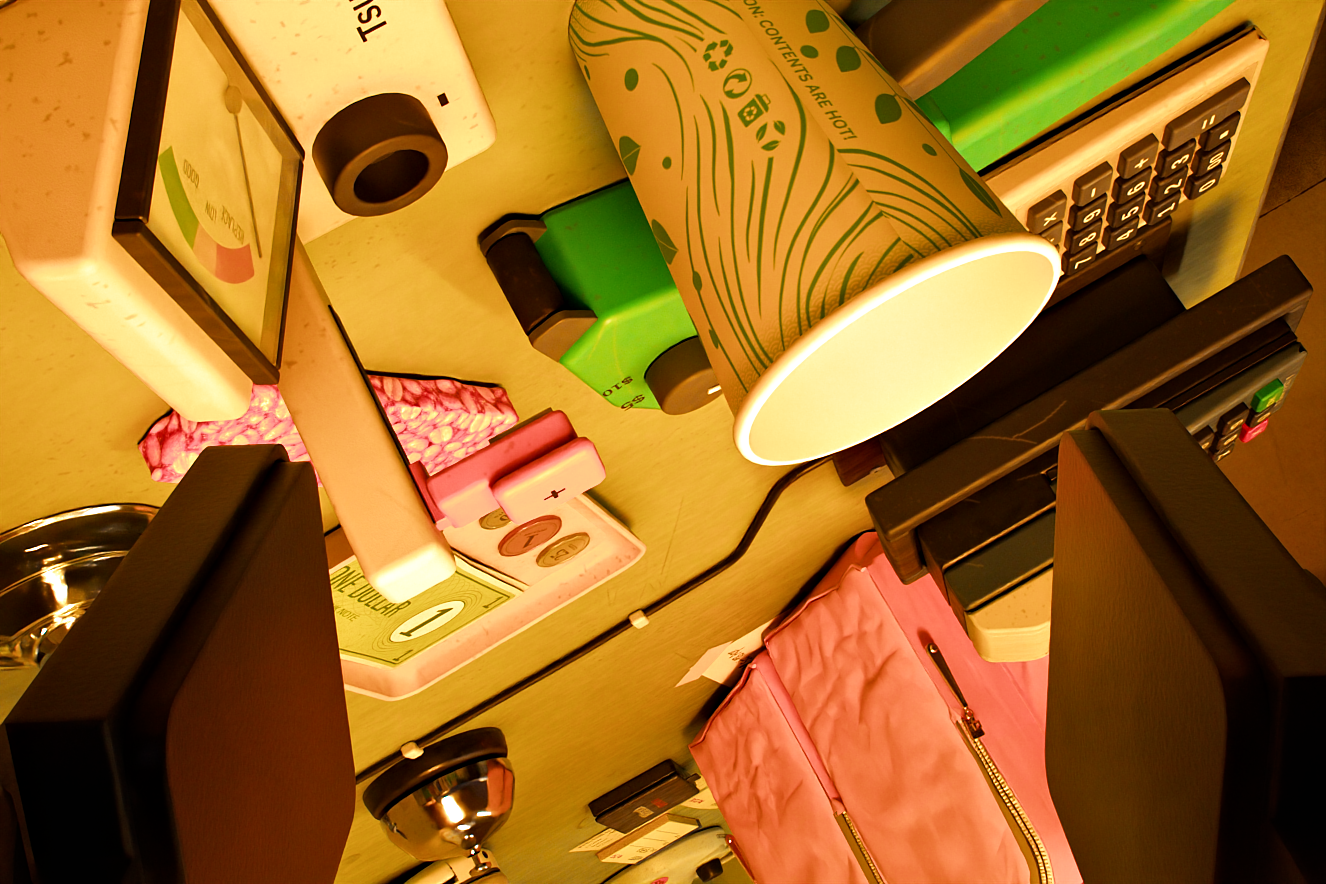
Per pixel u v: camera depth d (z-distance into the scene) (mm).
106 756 80
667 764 1193
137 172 261
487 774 861
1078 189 570
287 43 316
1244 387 676
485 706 831
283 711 105
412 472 323
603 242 442
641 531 722
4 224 258
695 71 347
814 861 1005
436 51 340
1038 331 704
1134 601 97
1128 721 99
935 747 864
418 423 487
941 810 873
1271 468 2833
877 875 965
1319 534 2785
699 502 727
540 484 314
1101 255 691
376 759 830
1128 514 99
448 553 319
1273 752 80
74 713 80
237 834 93
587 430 595
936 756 864
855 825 955
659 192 354
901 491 681
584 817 1236
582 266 439
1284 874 79
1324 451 2822
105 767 80
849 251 321
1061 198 568
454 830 851
